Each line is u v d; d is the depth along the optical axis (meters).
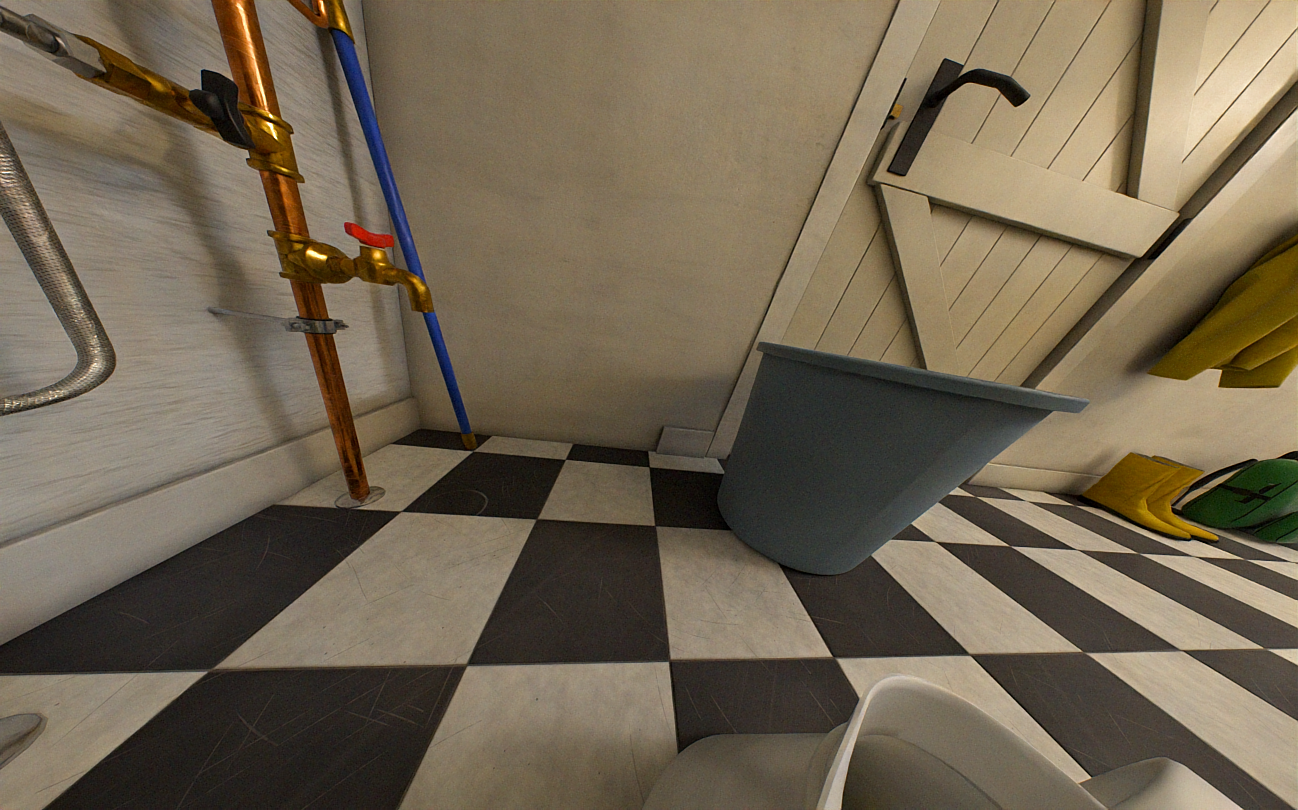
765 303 0.594
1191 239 0.603
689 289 0.568
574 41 0.402
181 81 0.252
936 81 0.453
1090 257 0.626
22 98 0.193
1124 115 0.511
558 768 0.211
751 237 0.535
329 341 0.325
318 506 0.403
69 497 0.244
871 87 0.448
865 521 0.354
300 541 0.348
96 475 0.255
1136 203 0.566
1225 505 0.866
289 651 0.249
